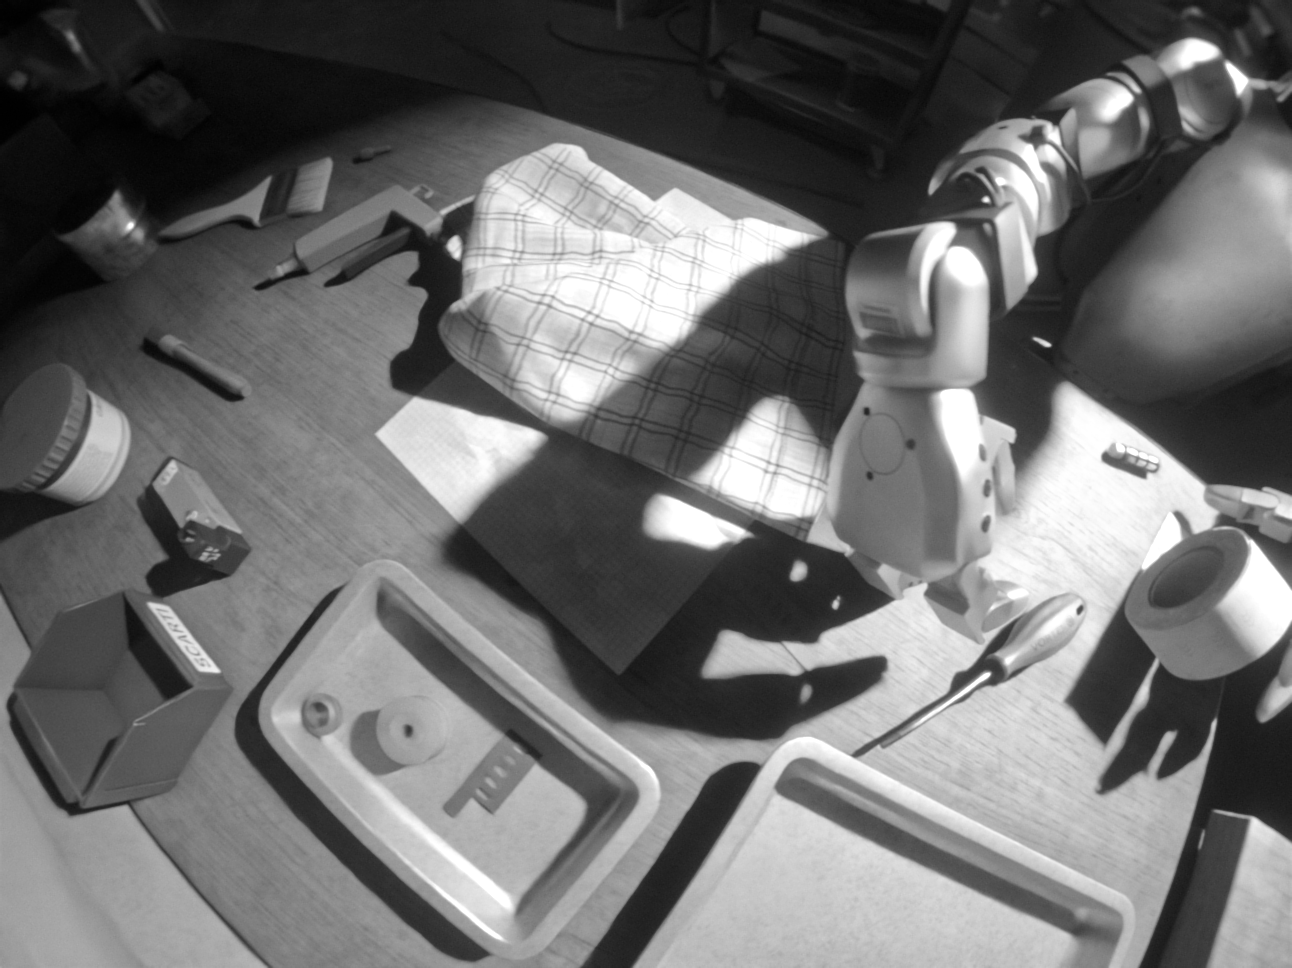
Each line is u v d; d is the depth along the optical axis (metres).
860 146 1.793
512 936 0.228
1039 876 0.230
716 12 2.219
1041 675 0.294
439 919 0.249
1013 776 0.272
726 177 1.695
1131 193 0.331
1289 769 0.958
